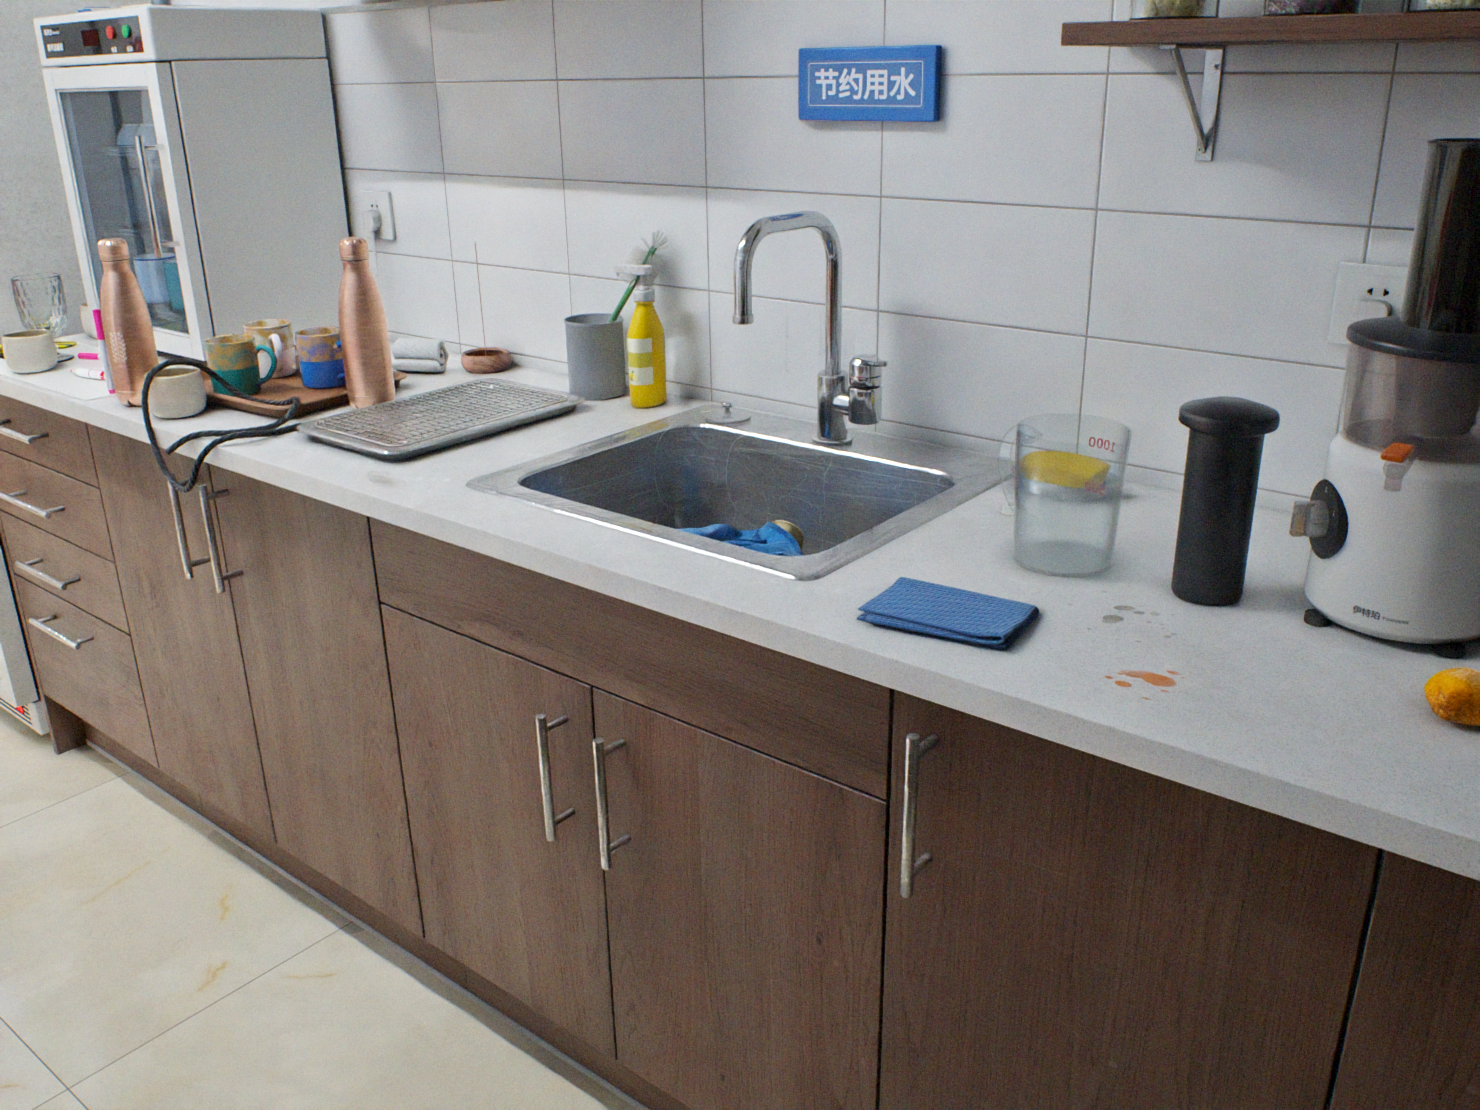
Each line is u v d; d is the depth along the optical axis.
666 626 1.313
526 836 1.601
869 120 1.593
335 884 2.146
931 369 1.660
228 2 2.432
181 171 2.089
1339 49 1.246
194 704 2.142
